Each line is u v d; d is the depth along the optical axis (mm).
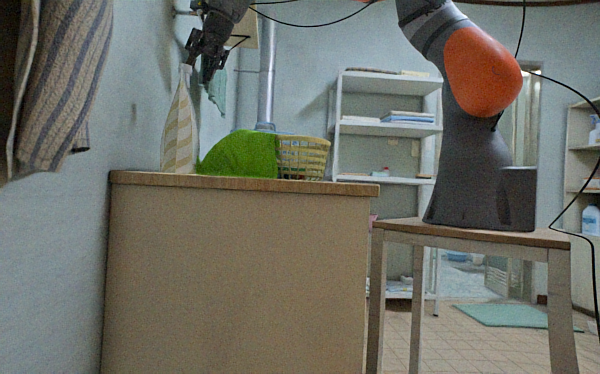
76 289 524
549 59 2904
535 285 2861
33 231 421
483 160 820
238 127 2708
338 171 2760
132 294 619
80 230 527
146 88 772
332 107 2765
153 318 621
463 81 822
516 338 2104
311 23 2764
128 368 616
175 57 984
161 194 626
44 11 367
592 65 2925
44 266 445
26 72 344
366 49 2793
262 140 671
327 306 644
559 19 2913
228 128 2268
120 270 618
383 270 852
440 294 2975
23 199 401
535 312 2581
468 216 802
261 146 672
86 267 551
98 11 407
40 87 362
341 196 650
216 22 906
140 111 745
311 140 679
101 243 598
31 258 421
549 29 2907
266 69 2359
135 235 621
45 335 460
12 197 385
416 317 1120
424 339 2014
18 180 392
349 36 2785
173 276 625
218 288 630
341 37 2780
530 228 772
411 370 1121
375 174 2443
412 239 806
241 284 633
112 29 441
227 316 631
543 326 2302
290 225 642
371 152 2782
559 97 2904
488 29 2871
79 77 392
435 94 2828
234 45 1867
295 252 642
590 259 2642
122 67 643
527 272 2904
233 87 2439
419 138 2812
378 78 2432
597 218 2725
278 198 641
